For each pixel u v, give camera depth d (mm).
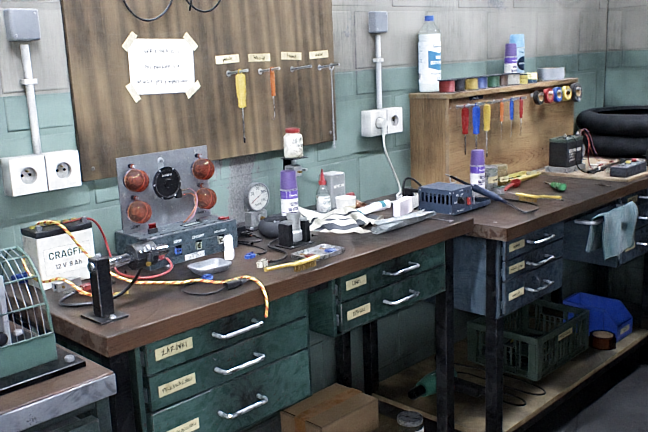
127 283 1716
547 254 2429
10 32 1706
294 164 2278
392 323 2886
